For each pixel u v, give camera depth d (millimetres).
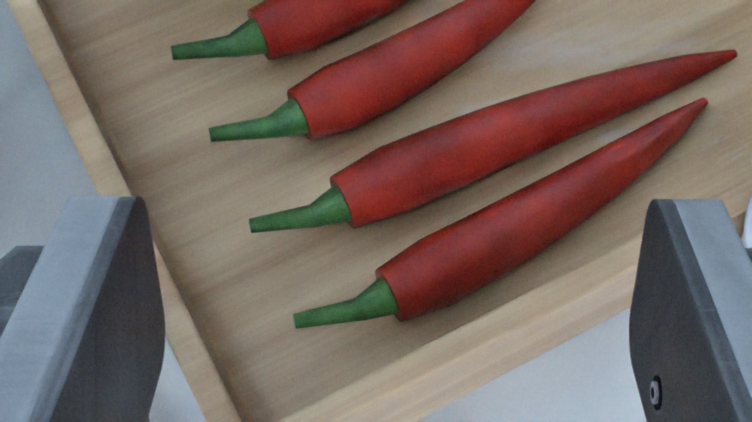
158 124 299
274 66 306
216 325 275
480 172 281
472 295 278
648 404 112
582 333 281
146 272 111
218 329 275
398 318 269
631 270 252
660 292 107
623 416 272
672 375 103
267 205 289
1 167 302
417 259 263
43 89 312
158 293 117
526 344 261
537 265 281
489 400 274
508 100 287
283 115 283
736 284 97
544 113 283
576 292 248
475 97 302
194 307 277
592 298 255
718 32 310
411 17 313
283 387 269
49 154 303
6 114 308
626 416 272
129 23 312
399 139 281
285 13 292
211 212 288
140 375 109
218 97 302
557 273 281
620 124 298
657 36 310
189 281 280
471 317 276
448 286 263
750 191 259
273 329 275
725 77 304
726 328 92
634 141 284
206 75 305
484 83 304
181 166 294
